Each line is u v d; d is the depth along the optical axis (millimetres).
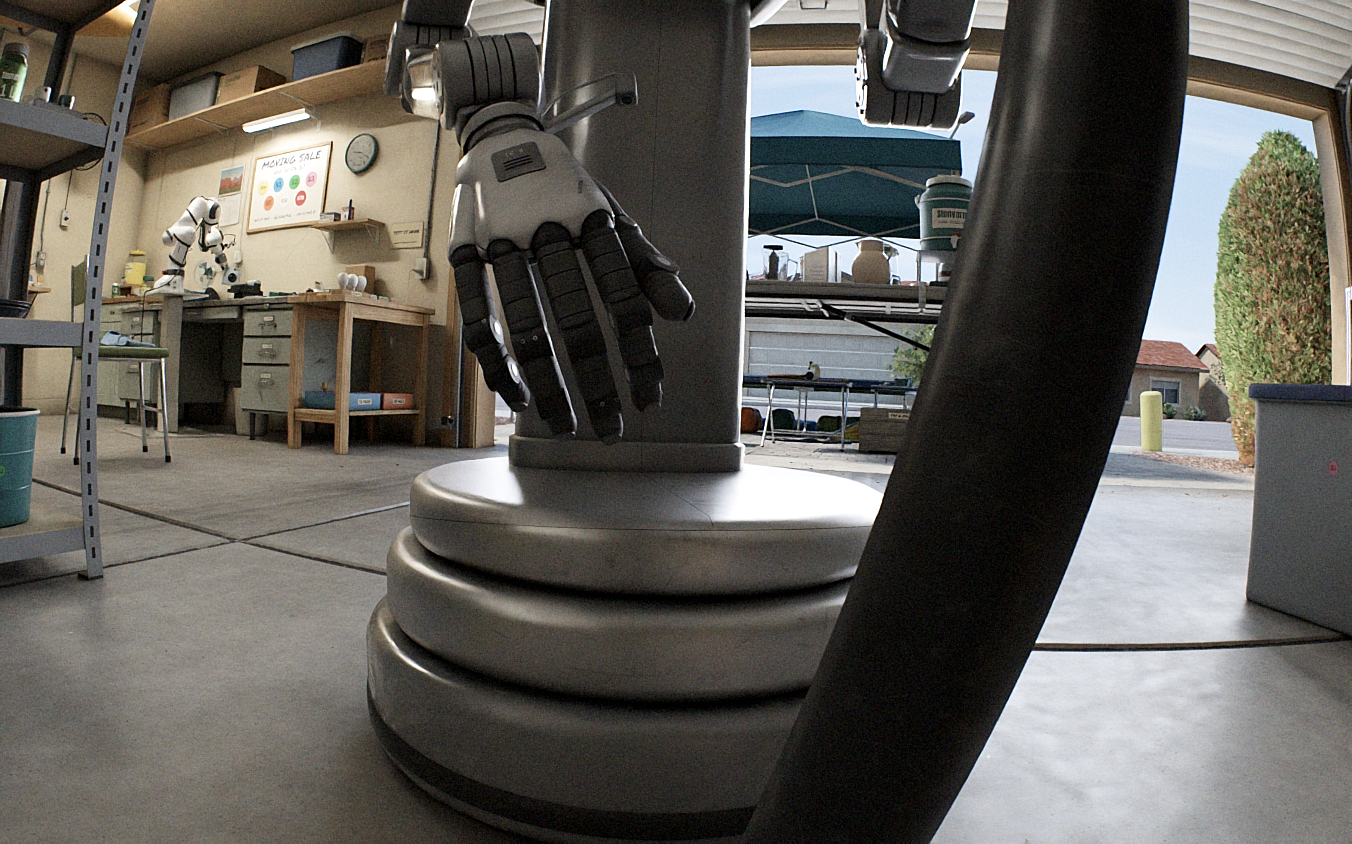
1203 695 793
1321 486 1002
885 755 79
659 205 904
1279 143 4147
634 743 545
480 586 619
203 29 4229
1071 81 67
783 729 567
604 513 610
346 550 1575
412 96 799
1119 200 67
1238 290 4444
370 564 1478
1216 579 1405
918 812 79
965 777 81
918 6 576
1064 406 70
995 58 3309
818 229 7224
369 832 550
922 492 79
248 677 832
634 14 886
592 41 879
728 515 621
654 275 481
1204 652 956
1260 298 4193
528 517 613
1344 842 371
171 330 3723
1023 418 72
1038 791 630
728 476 898
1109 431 73
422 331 4052
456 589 621
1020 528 73
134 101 4657
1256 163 4281
